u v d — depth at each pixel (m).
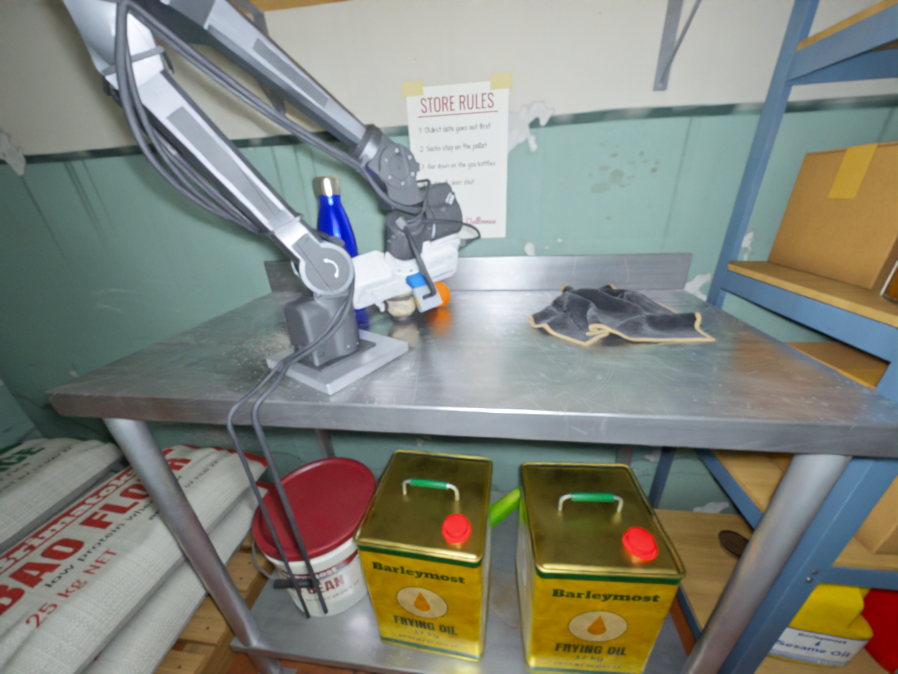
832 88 0.595
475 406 0.367
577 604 0.559
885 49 0.566
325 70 0.676
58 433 1.286
